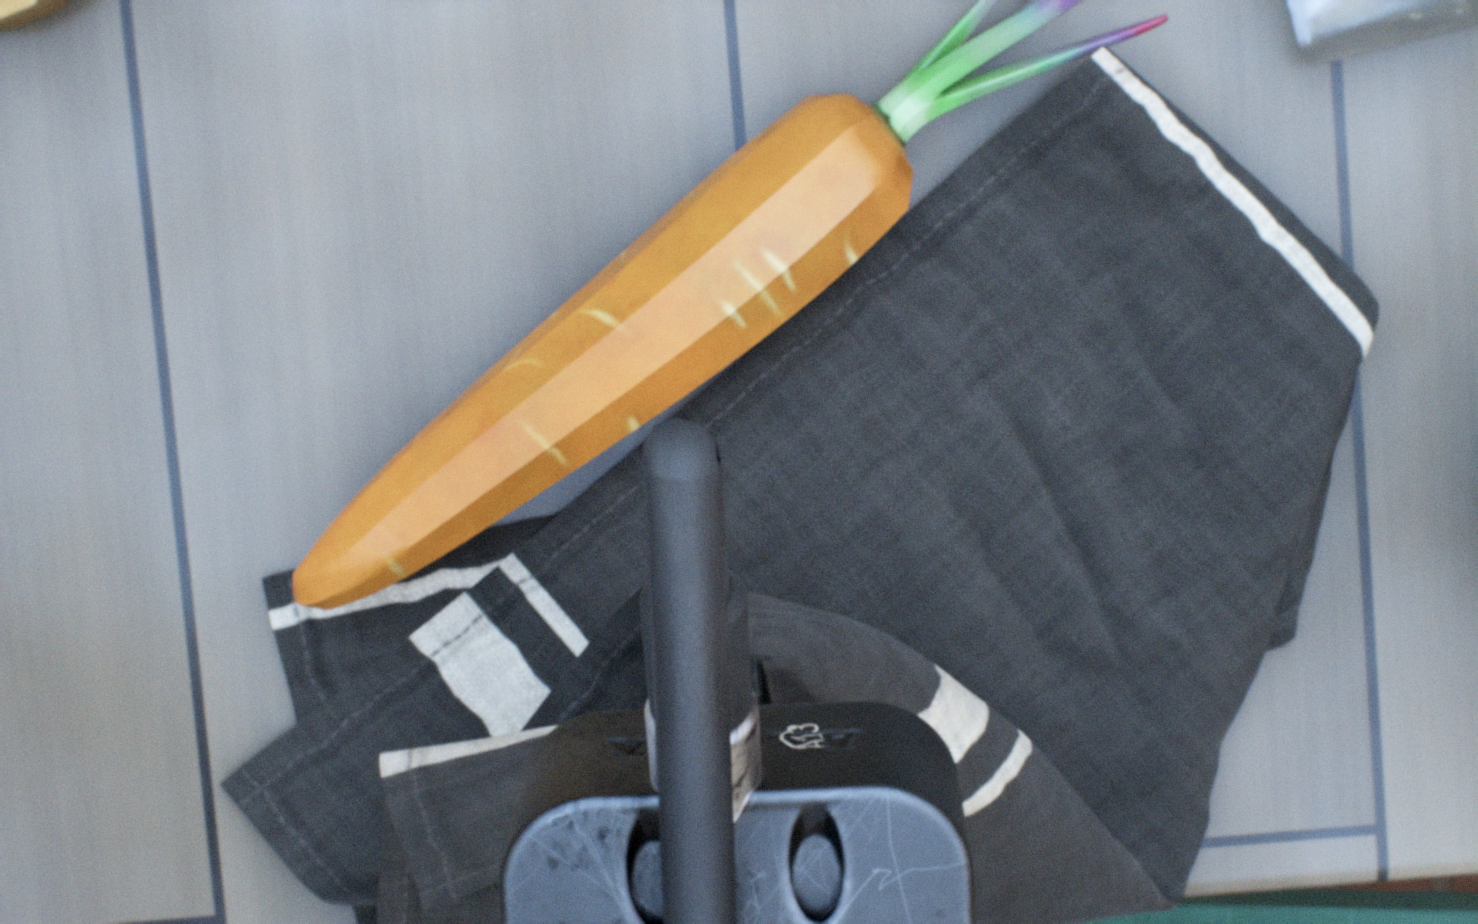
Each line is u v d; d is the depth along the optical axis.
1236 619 0.566
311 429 0.573
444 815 0.484
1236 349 0.559
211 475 0.574
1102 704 0.573
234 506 0.575
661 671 0.272
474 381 0.572
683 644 0.270
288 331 0.571
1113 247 0.562
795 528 0.572
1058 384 0.568
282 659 0.576
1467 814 0.582
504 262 0.570
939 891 0.294
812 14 0.564
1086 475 0.569
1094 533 0.570
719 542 0.268
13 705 0.580
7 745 0.580
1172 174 0.553
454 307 0.571
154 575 0.577
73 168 0.568
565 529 0.571
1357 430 0.574
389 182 0.568
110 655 0.578
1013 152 0.560
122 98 0.566
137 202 0.568
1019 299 0.568
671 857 0.280
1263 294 0.556
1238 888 0.585
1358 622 0.578
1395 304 0.571
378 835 0.579
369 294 0.570
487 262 0.570
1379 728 0.580
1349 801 0.582
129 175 0.568
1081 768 0.577
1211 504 0.563
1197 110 0.567
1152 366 0.565
